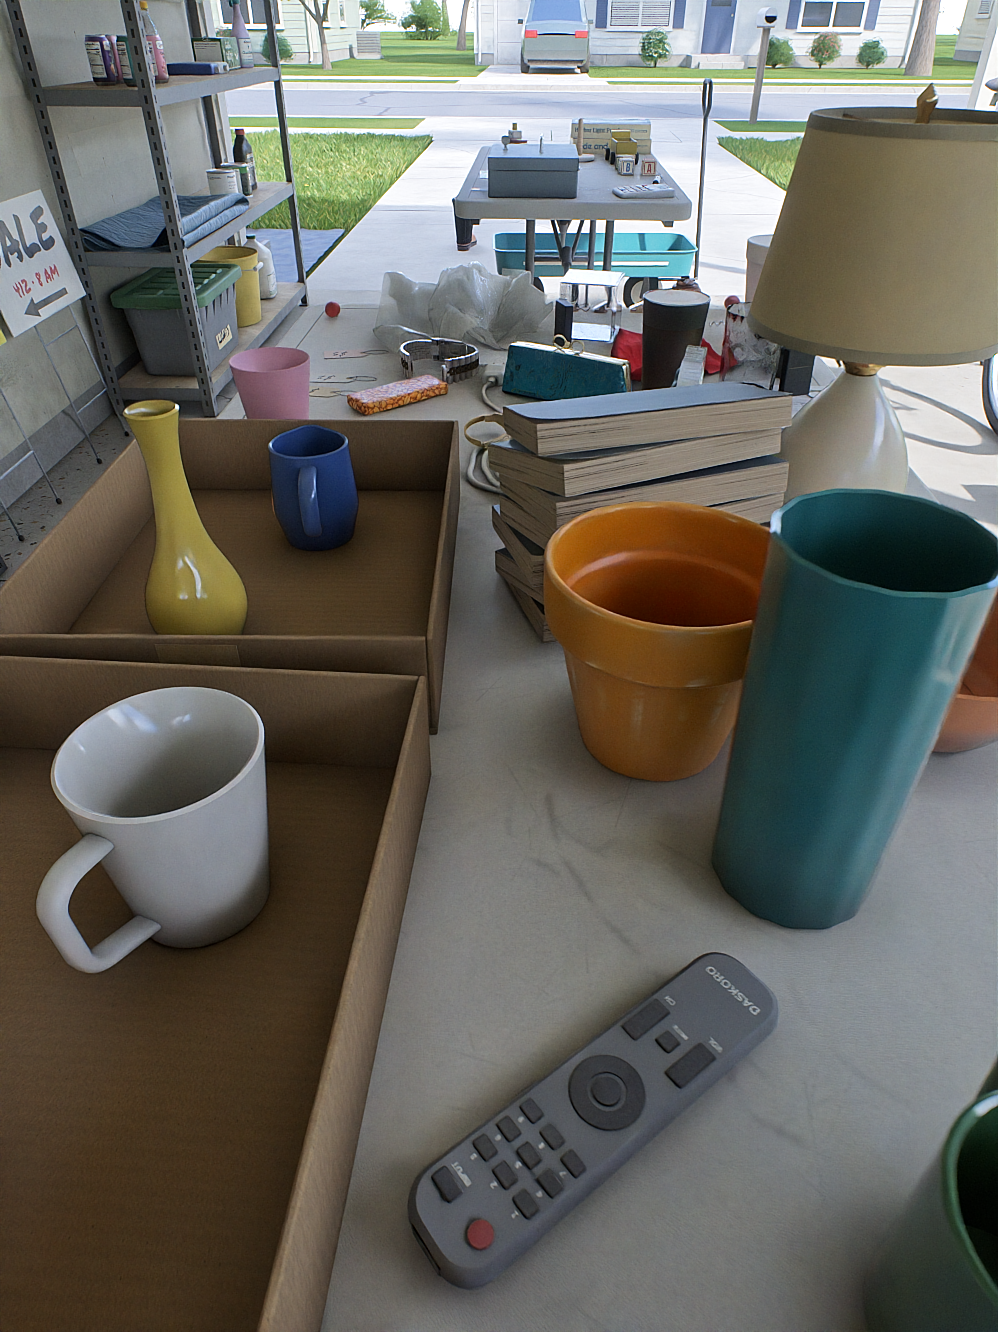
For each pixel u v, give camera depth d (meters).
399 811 0.415
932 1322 0.257
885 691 0.341
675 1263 0.320
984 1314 0.233
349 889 0.449
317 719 0.503
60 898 0.342
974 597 0.319
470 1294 0.312
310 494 0.663
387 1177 0.343
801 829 0.396
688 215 2.218
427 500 0.814
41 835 0.478
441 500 0.814
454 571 0.721
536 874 0.465
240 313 3.508
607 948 0.428
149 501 0.781
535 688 0.595
